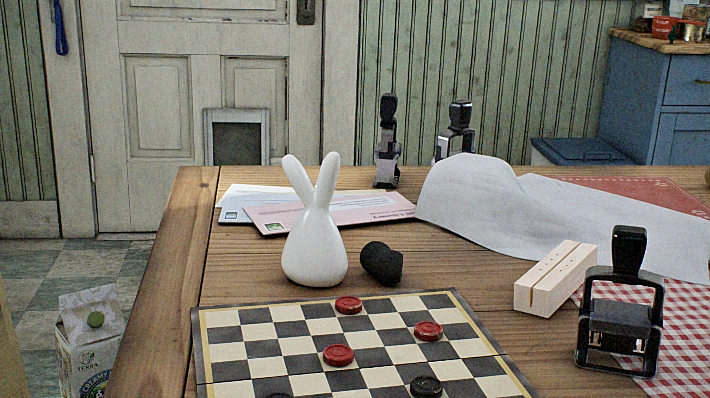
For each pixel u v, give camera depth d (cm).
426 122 291.6
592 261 95.1
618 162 262.0
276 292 89.5
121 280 259.8
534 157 286.0
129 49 272.3
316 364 74.8
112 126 280.6
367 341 79.1
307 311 84.6
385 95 122.6
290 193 119.8
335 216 110.0
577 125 298.6
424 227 109.8
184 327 81.4
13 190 283.6
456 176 107.8
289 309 84.9
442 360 76.4
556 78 291.3
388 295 88.9
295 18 274.7
